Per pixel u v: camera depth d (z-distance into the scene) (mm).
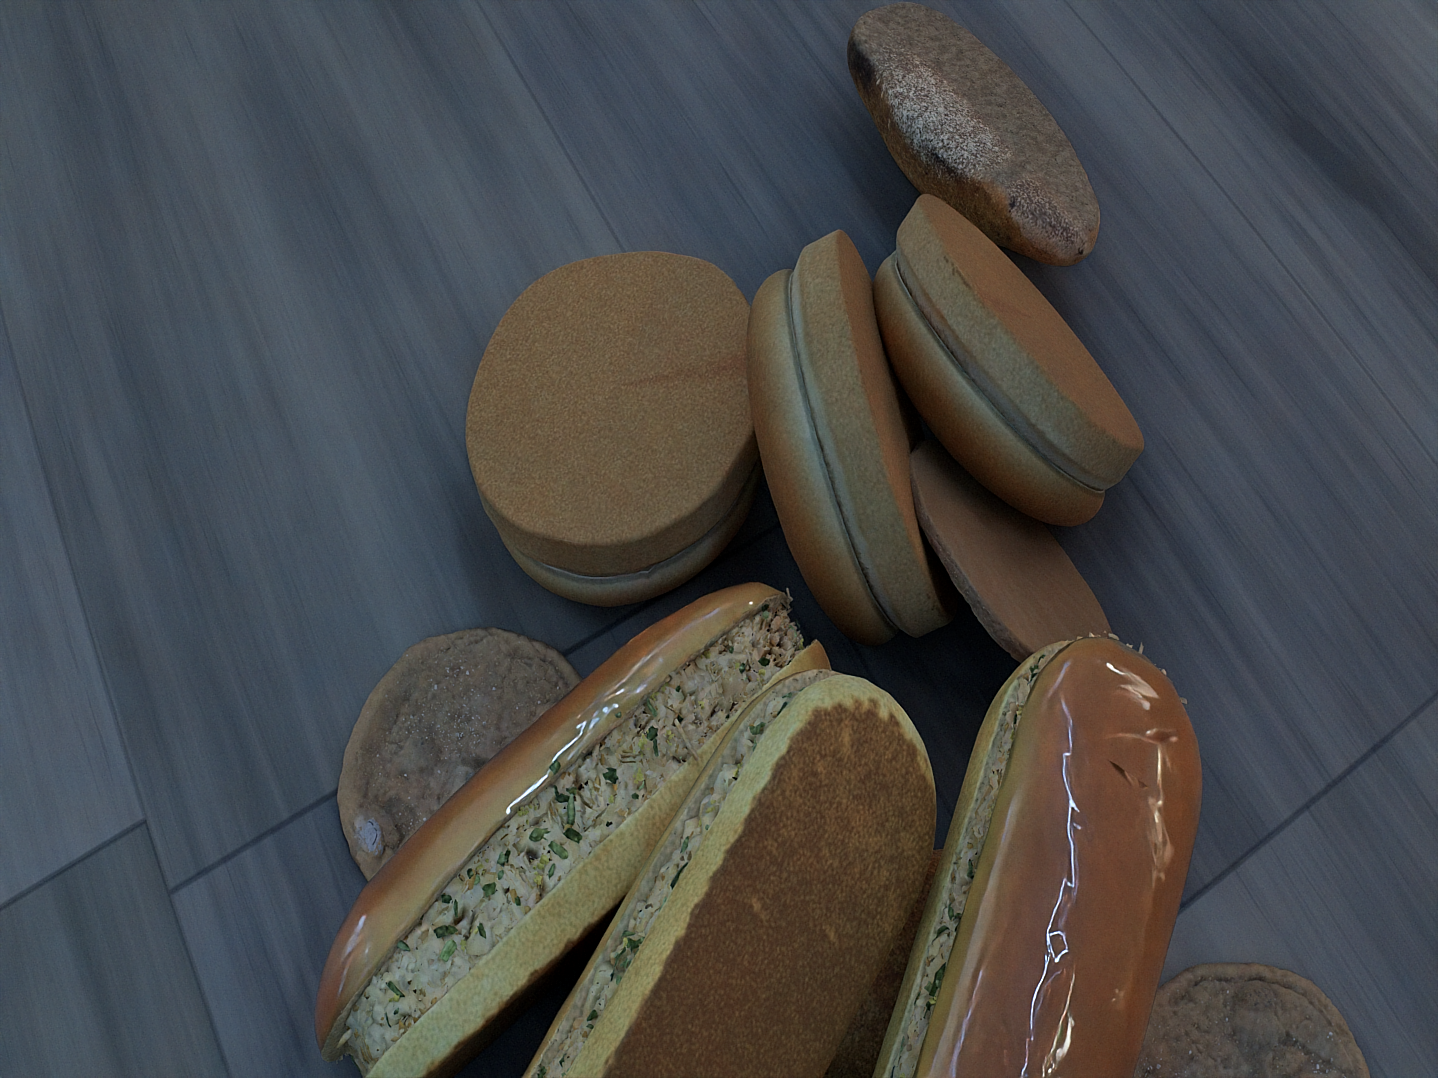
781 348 499
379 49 698
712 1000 418
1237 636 562
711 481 529
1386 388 619
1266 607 568
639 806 463
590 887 451
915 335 527
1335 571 576
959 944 426
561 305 572
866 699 438
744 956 422
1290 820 528
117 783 525
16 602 558
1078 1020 416
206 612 558
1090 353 622
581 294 574
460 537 575
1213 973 498
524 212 651
